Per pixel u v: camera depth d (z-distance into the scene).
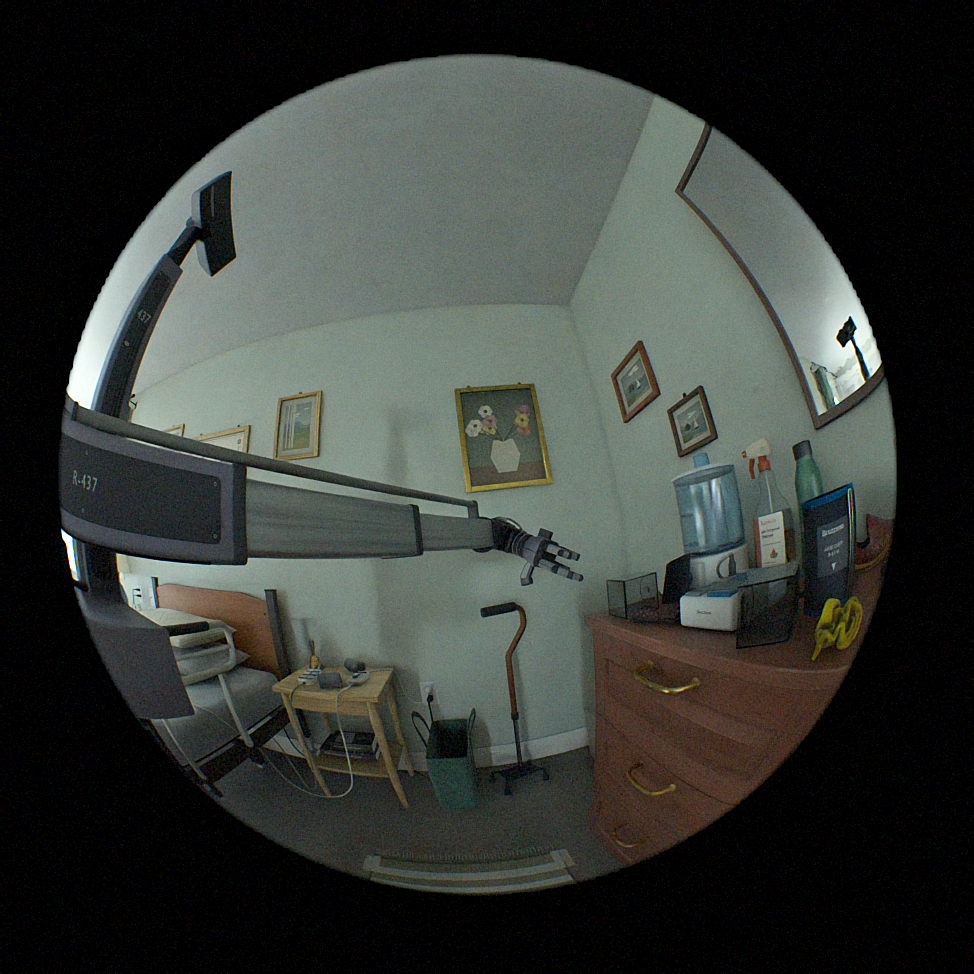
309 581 1.294
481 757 1.134
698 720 0.271
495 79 0.335
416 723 1.176
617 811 0.376
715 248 0.568
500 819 0.674
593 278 1.353
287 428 1.434
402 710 1.188
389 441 1.460
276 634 1.126
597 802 0.493
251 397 1.465
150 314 0.238
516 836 0.543
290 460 1.408
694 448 0.885
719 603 0.333
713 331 0.713
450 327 1.618
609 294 1.253
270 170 0.552
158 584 1.107
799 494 0.396
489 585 1.351
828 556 0.189
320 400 1.465
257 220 0.779
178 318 1.057
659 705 0.375
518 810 0.727
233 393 1.464
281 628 1.164
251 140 0.301
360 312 1.569
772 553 0.469
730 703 0.220
